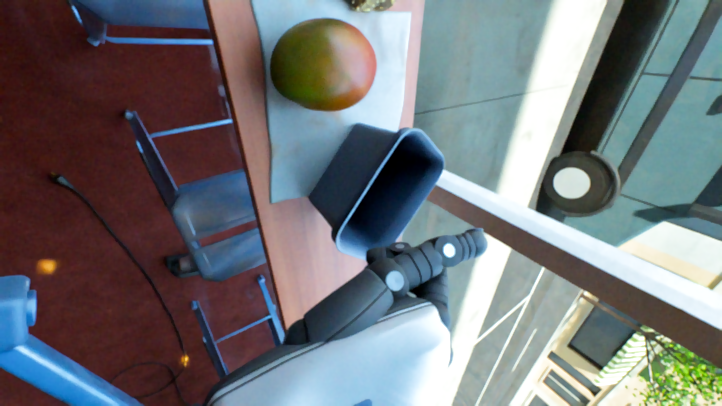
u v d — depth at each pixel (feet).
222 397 0.456
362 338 0.516
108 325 4.775
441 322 0.572
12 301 0.275
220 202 2.423
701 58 8.522
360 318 0.535
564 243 1.479
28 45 3.008
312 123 1.478
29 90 3.149
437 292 0.643
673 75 9.045
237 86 1.204
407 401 0.562
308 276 1.984
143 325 5.128
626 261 1.366
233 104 1.227
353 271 2.257
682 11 8.540
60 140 3.459
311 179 1.632
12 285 0.290
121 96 3.587
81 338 4.626
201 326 5.151
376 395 0.514
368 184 1.274
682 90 9.019
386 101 1.689
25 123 3.241
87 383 0.341
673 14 8.702
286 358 0.492
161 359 5.671
